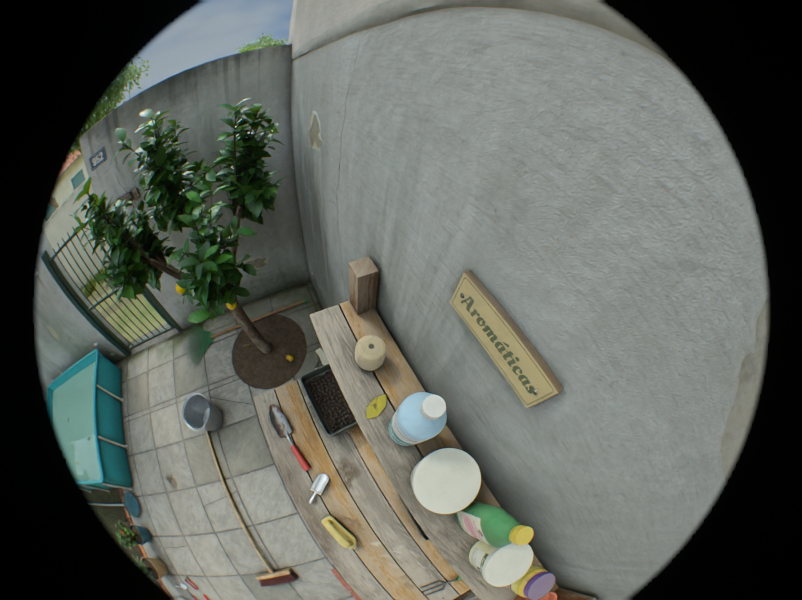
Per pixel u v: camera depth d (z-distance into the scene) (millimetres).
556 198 176
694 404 82
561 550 252
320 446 798
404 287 521
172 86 422
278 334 1934
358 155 490
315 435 820
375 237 566
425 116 269
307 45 486
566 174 156
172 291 1409
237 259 1651
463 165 258
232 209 1020
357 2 200
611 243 144
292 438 798
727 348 52
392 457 479
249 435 1403
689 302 88
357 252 722
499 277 280
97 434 552
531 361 258
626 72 52
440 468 390
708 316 71
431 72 215
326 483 703
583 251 172
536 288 236
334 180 698
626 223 125
